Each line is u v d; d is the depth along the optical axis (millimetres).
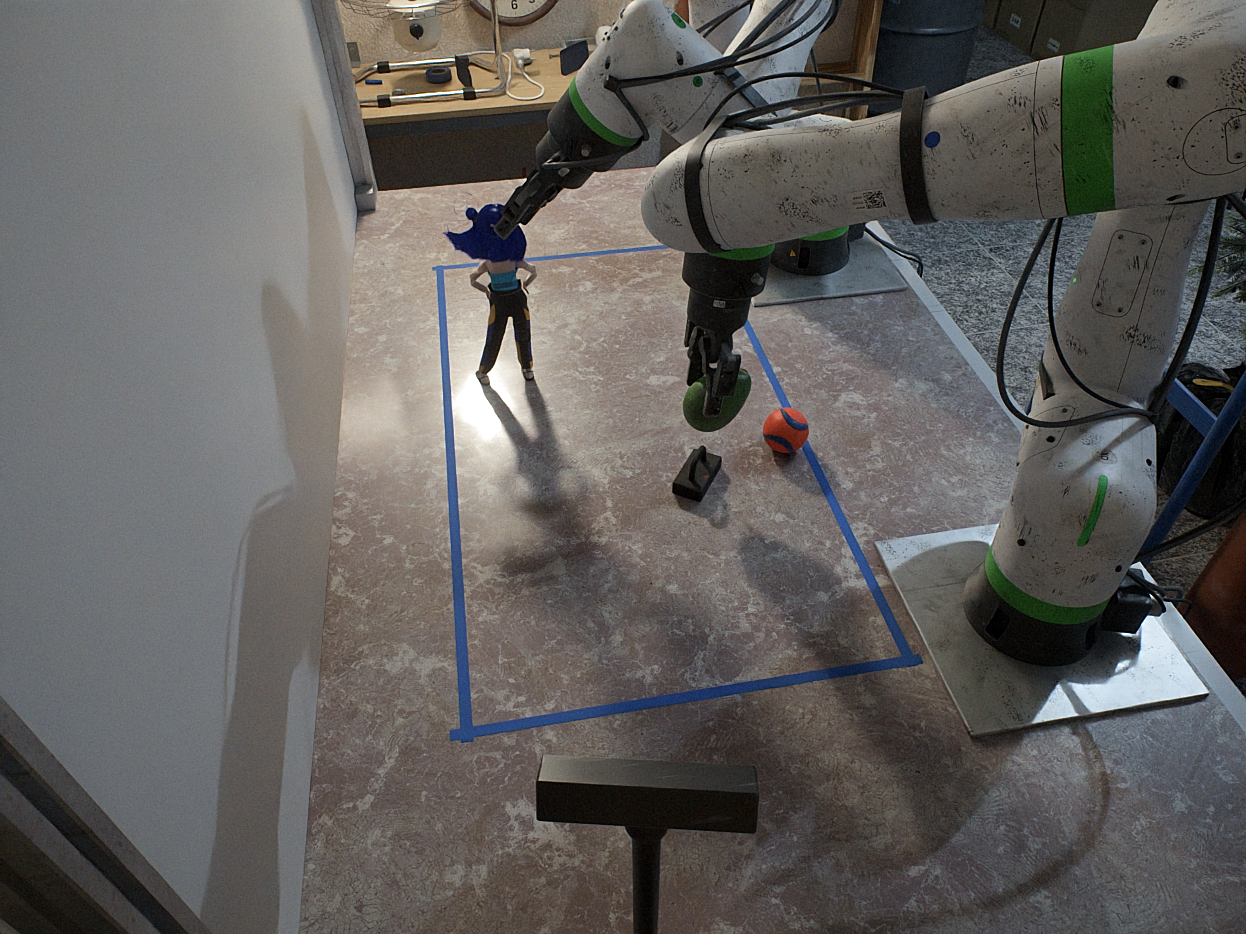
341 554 1167
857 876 865
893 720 985
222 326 841
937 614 1077
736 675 1029
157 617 613
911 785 931
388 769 949
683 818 503
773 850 884
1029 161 695
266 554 887
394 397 1398
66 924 429
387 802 923
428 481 1263
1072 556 916
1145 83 649
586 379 1426
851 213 801
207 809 657
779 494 1238
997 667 1023
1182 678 1010
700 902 849
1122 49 672
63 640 488
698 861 877
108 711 528
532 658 1048
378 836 898
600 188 1896
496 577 1136
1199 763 945
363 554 1166
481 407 1379
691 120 1024
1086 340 971
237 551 800
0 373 461
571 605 1103
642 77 993
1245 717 987
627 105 1016
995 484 1248
